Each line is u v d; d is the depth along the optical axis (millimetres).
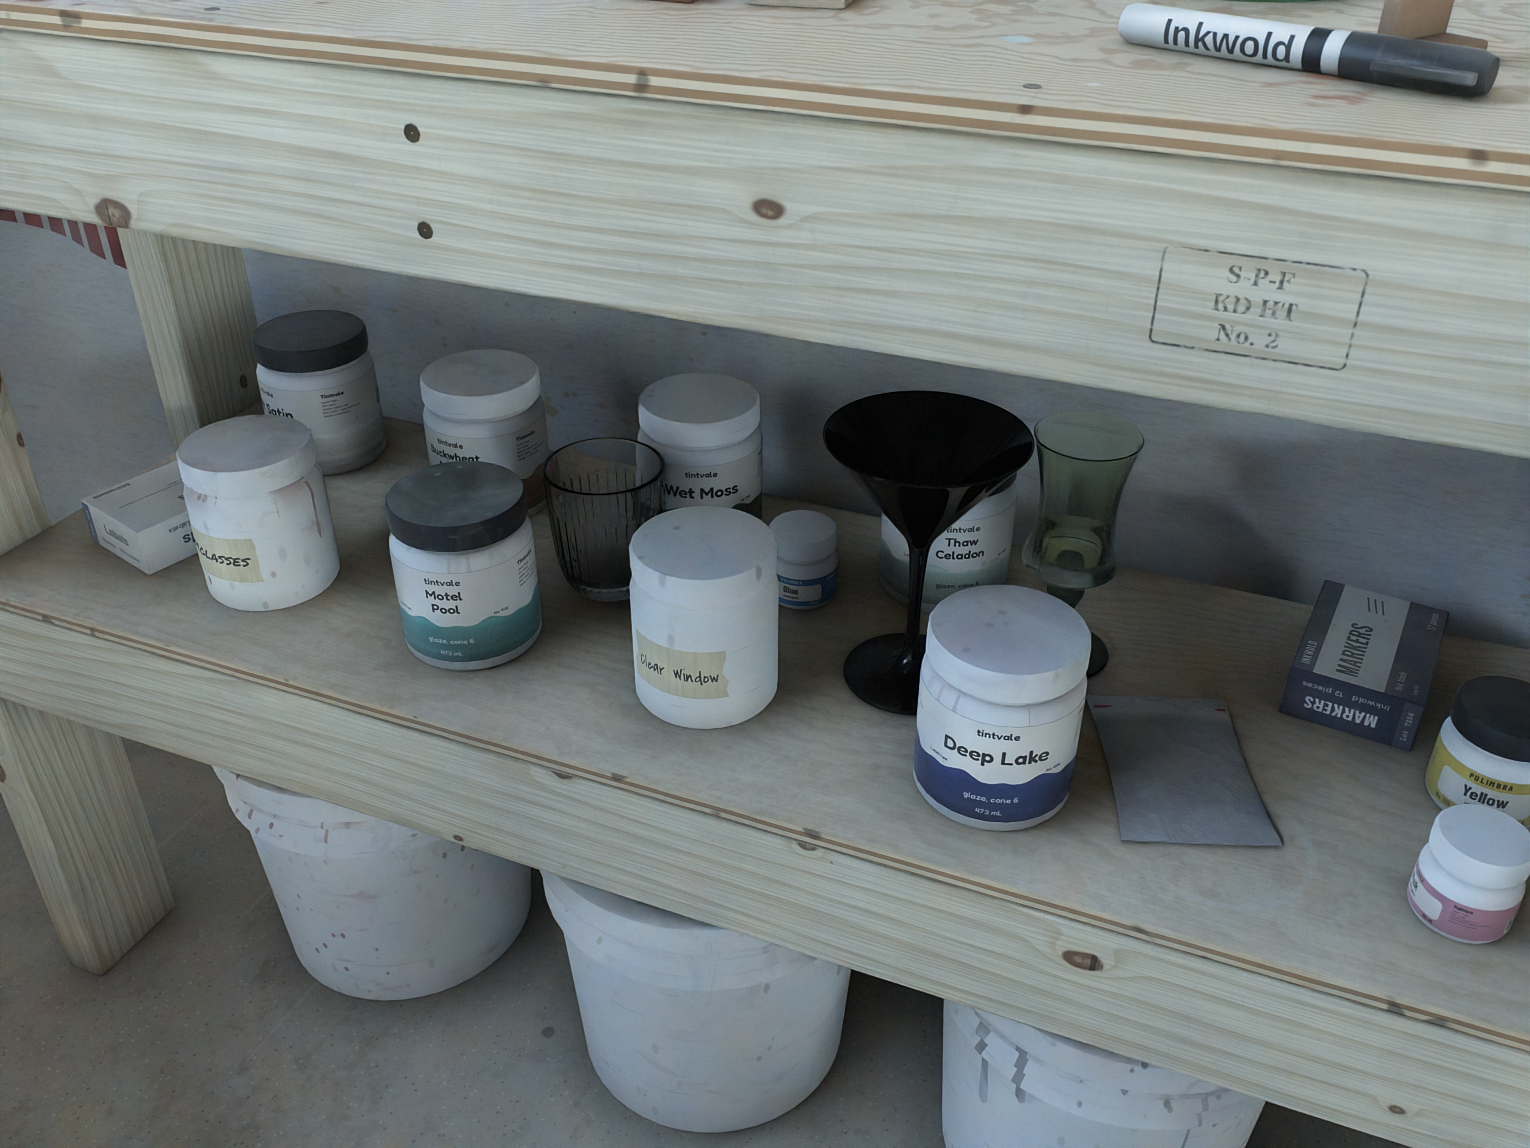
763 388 1049
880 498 739
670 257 539
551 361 1115
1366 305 447
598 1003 979
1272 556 958
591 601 914
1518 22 569
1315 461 911
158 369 1103
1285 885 695
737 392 947
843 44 529
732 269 531
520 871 1154
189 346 1088
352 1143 1014
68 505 1462
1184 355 479
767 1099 1011
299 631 883
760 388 1050
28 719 1015
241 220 615
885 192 491
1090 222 468
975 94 462
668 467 926
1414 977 645
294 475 870
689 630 760
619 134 520
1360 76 475
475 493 825
